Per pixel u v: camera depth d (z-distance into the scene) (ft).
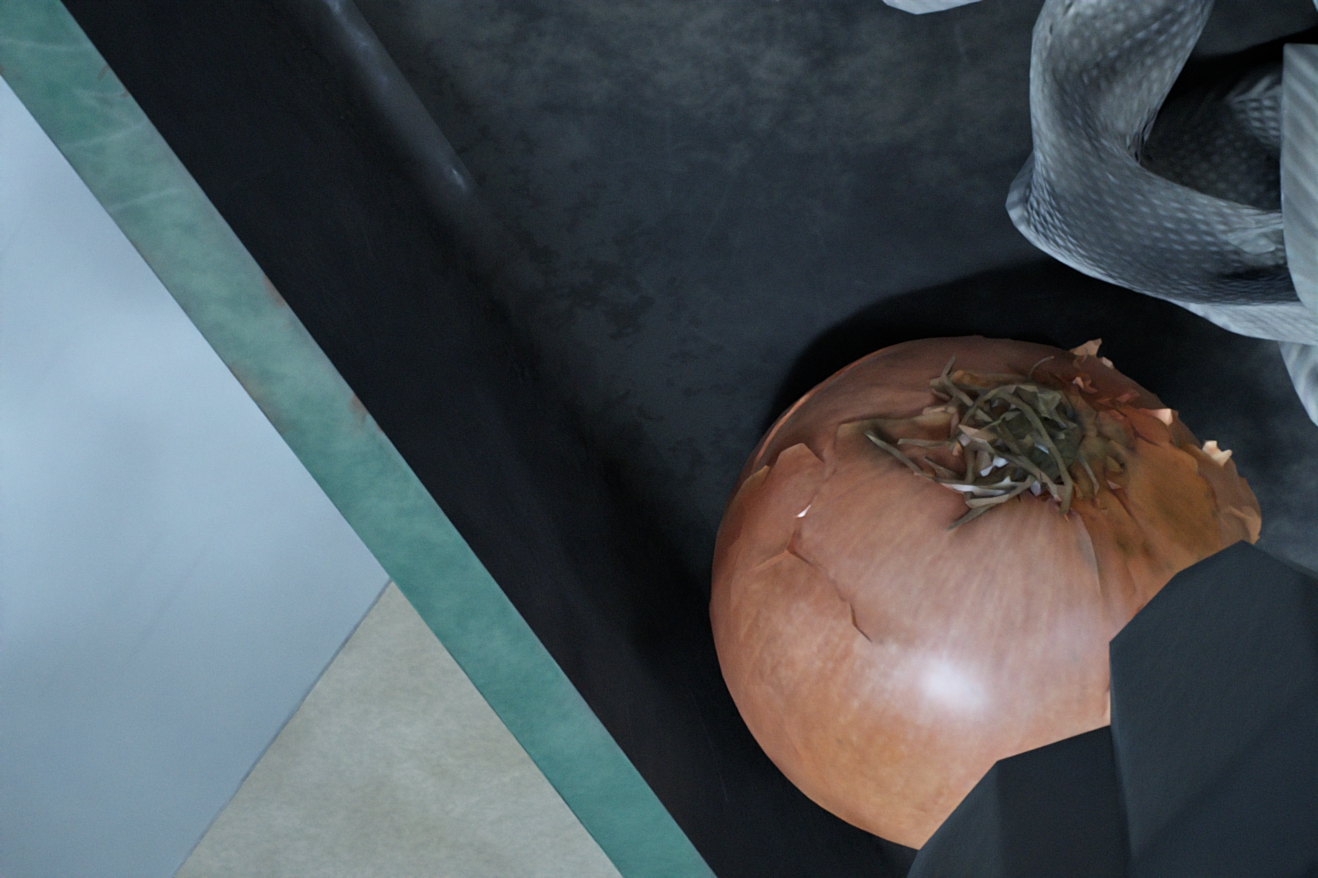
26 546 2.484
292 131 1.520
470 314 1.643
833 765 1.590
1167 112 1.593
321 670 2.569
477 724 5.749
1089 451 1.569
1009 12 1.584
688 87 1.612
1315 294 1.479
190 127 1.423
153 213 1.418
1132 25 1.504
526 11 1.583
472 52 1.599
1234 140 1.554
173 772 2.643
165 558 2.492
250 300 1.448
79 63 1.368
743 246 1.675
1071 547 1.550
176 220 1.420
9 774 2.644
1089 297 1.696
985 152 1.637
